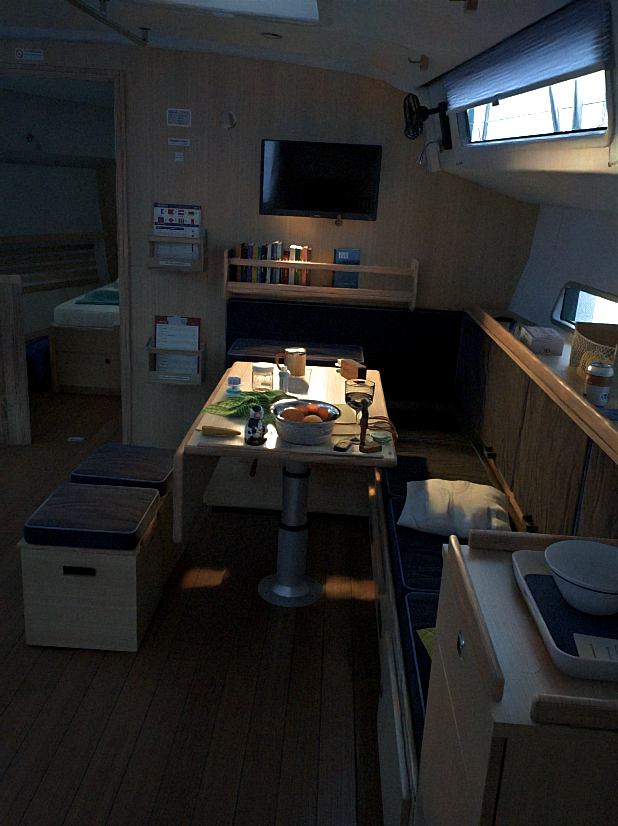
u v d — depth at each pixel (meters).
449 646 1.200
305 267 3.458
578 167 1.817
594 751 0.890
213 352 3.789
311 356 3.296
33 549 2.323
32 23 3.220
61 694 2.223
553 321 3.103
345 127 3.448
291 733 2.115
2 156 5.706
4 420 4.114
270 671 2.373
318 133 3.461
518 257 3.582
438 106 3.081
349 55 3.166
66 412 4.790
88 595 2.362
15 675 2.296
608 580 1.151
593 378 1.987
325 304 3.637
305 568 2.813
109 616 2.381
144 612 2.484
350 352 3.412
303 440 2.207
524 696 0.918
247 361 3.284
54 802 1.850
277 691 2.283
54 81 5.110
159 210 3.563
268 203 3.470
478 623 1.005
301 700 2.250
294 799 1.893
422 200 3.526
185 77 3.418
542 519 2.248
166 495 2.736
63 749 2.016
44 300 6.309
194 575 2.916
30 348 5.236
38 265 6.265
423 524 2.326
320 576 2.960
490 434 3.012
